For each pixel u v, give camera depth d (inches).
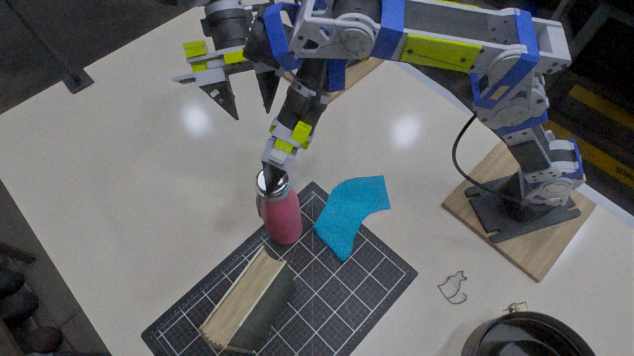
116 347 25.02
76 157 32.23
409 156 32.40
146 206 30.03
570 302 26.53
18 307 49.24
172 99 35.38
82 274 27.37
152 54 38.24
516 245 28.04
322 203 30.09
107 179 31.20
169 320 25.76
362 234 28.84
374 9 15.61
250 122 34.10
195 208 29.96
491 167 31.31
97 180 31.15
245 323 18.92
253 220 29.48
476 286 27.07
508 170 31.18
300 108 18.73
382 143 33.04
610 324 25.82
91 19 87.75
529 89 16.73
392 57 16.53
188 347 24.95
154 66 37.43
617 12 40.17
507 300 26.60
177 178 31.27
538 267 27.24
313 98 17.88
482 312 26.20
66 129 33.67
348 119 34.30
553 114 65.37
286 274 21.47
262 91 21.36
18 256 56.89
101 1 90.93
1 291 50.37
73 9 89.49
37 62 81.00
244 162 32.05
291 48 16.52
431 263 27.87
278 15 16.25
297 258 27.91
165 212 29.78
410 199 30.41
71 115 34.43
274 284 20.12
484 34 15.71
